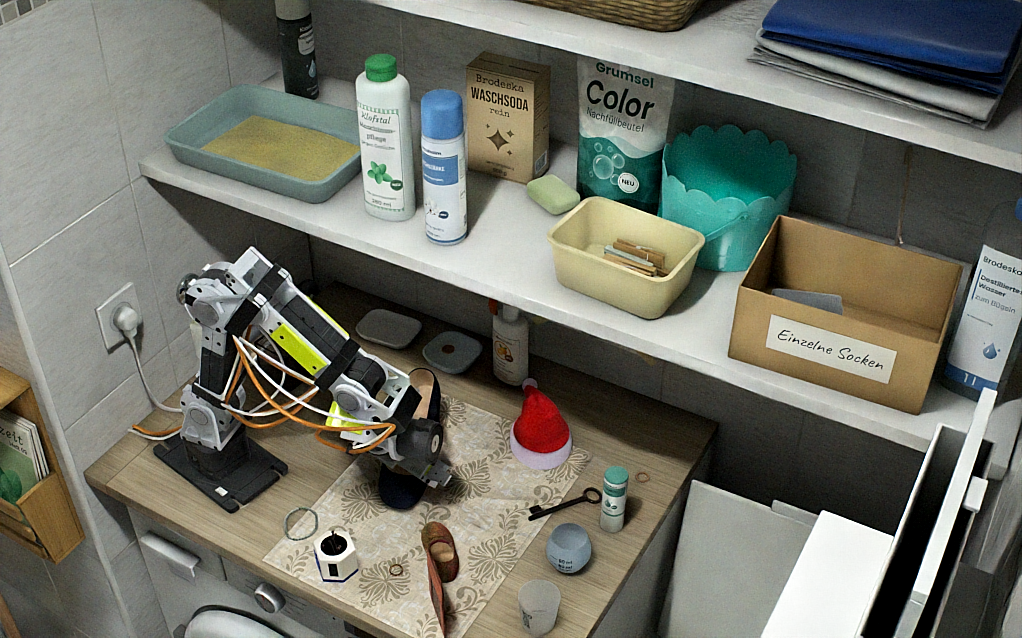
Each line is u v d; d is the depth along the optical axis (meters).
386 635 1.628
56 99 1.569
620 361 2.003
